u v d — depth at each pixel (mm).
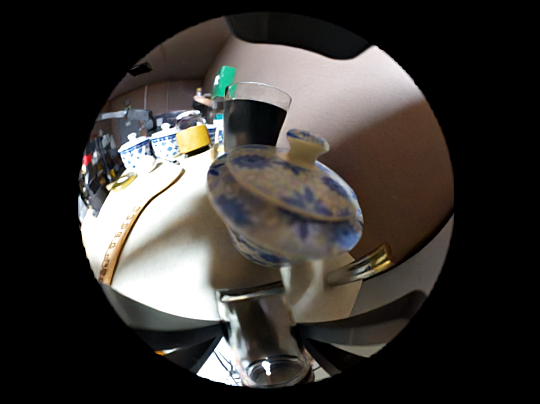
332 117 228
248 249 52
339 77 125
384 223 185
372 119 133
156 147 152
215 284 63
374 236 217
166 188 128
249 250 52
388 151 134
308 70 175
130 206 73
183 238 84
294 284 77
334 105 201
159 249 63
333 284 71
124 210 62
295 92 272
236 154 51
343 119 204
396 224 147
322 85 185
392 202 157
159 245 66
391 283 87
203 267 71
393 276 97
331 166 301
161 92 990
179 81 1134
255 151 56
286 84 275
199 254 79
